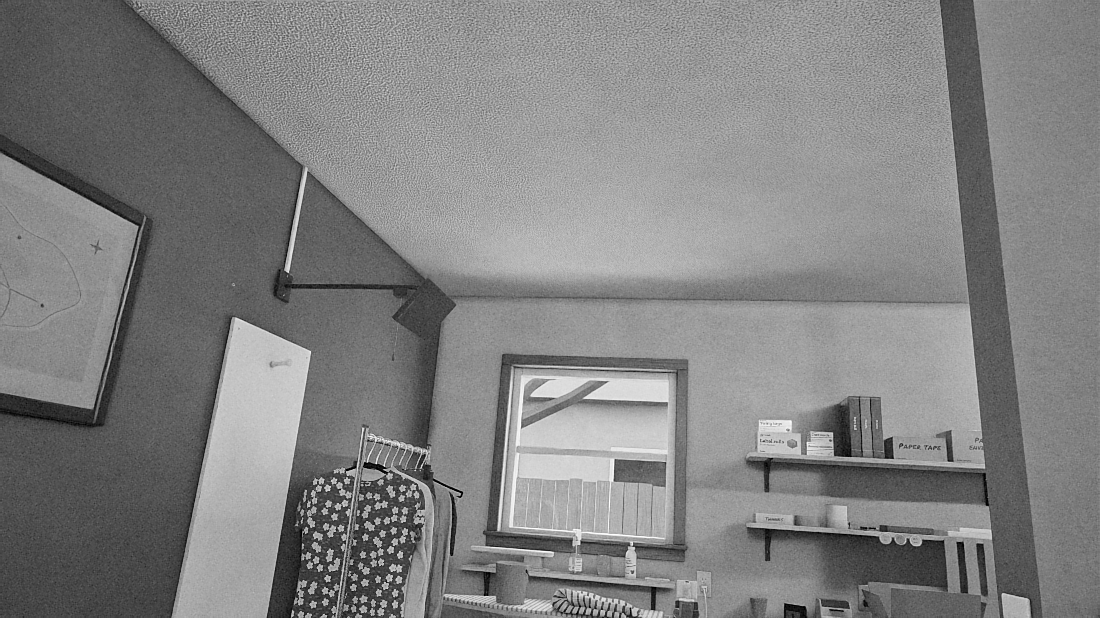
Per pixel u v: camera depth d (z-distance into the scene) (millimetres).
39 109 1549
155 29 1876
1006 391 895
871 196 2523
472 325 4027
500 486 3727
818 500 3451
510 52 1868
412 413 3666
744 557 3436
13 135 1491
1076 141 938
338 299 2877
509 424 3883
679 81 1940
